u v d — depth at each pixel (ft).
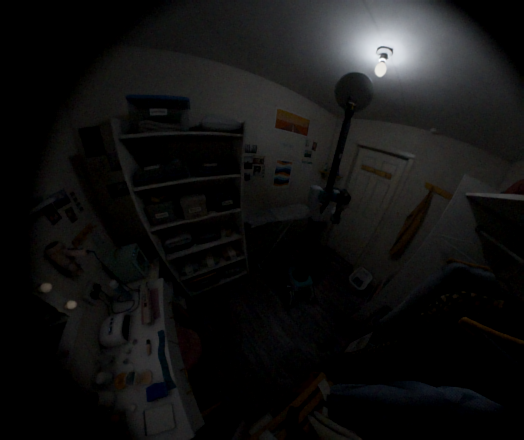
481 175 2.057
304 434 1.081
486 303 0.499
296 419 1.319
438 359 0.627
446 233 1.978
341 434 0.420
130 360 0.816
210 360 2.594
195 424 0.637
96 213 1.344
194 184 3.287
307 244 3.781
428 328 0.942
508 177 1.342
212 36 0.903
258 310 4.498
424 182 3.650
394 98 2.209
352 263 7.616
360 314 4.412
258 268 6.241
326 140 5.844
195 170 3.095
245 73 2.247
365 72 1.684
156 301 1.795
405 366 0.996
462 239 1.718
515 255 0.522
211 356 2.510
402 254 4.992
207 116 1.901
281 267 6.620
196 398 1.622
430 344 0.918
